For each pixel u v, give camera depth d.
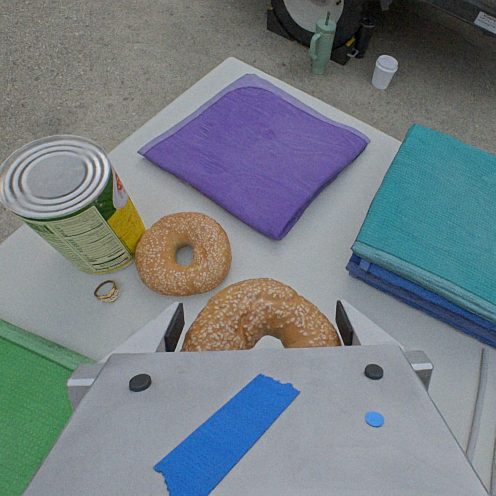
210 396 0.094
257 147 0.400
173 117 0.410
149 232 0.306
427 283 0.303
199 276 0.299
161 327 0.158
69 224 0.233
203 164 0.367
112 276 0.309
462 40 2.046
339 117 0.456
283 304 0.184
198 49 1.603
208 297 0.315
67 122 1.282
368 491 0.071
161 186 0.362
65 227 0.234
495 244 0.338
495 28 1.379
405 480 0.073
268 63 1.634
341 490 0.071
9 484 0.222
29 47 1.438
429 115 1.646
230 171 0.371
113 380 0.097
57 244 0.254
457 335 0.337
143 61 1.506
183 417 0.086
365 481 0.073
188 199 0.360
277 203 0.353
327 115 0.454
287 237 0.358
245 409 0.090
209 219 0.326
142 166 0.370
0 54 1.393
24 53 1.417
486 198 0.363
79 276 0.304
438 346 0.329
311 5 1.617
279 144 0.407
